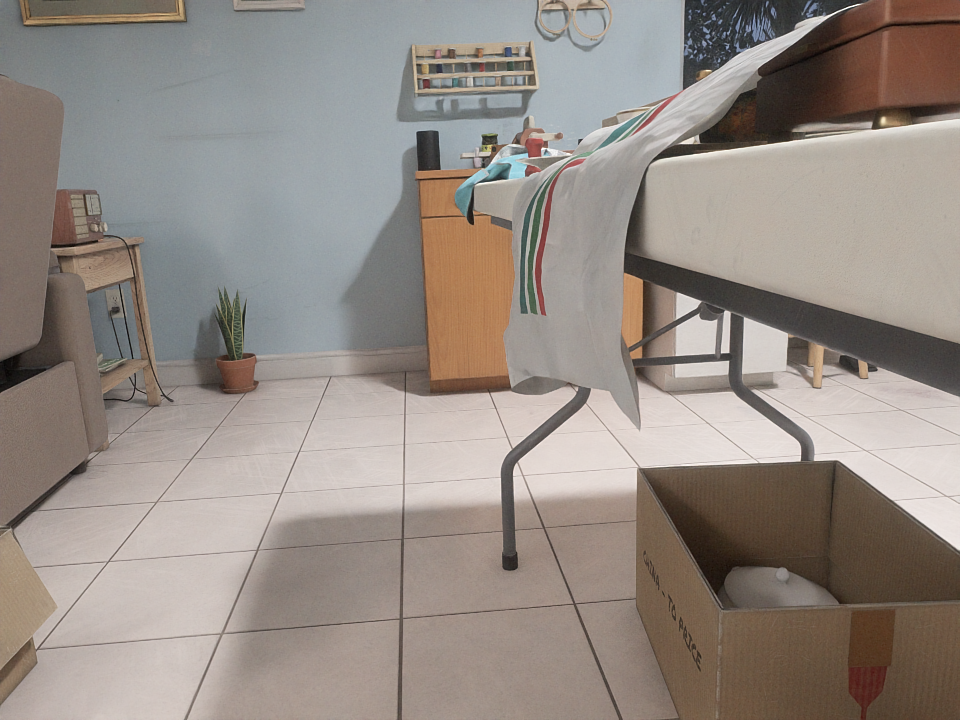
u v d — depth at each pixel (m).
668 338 2.572
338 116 2.892
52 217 1.824
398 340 3.107
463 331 2.631
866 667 0.842
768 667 0.842
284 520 1.732
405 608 1.341
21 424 1.682
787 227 0.207
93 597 1.429
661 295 2.617
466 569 1.470
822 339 0.277
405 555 1.538
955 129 0.144
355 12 2.815
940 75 0.305
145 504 1.861
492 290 2.607
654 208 0.318
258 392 2.892
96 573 1.522
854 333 0.257
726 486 1.252
